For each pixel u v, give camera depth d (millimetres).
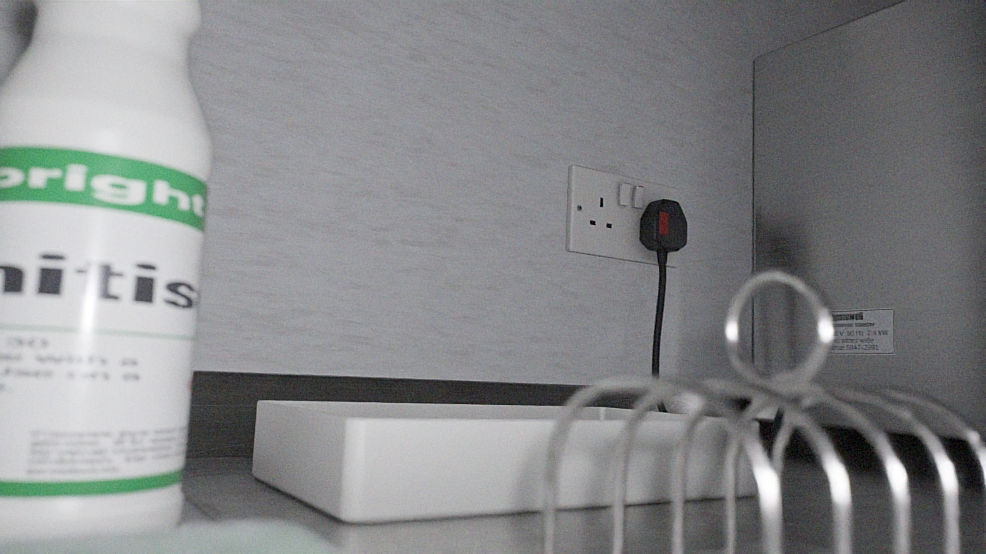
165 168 270
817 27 1003
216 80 583
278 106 608
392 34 667
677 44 859
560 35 769
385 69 661
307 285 609
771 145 815
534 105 744
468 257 691
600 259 774
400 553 283
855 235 723
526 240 726
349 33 645
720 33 899
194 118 286
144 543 146
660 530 348
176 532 157
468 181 697
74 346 248
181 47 295
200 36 579
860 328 709
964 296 636
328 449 350
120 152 260
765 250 808
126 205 259
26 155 252
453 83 697
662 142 834
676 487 252
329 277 619
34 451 241
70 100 254
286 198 605
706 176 867
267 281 592
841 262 733
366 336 632
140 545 144
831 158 753
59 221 250
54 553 136
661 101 838
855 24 746
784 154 800
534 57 749
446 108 691
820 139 766
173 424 274
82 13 270
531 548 301
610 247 768
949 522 211
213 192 576
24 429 241
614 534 235
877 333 695
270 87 605
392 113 661
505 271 711
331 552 146
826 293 743
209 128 578
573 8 781
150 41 280
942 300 650
